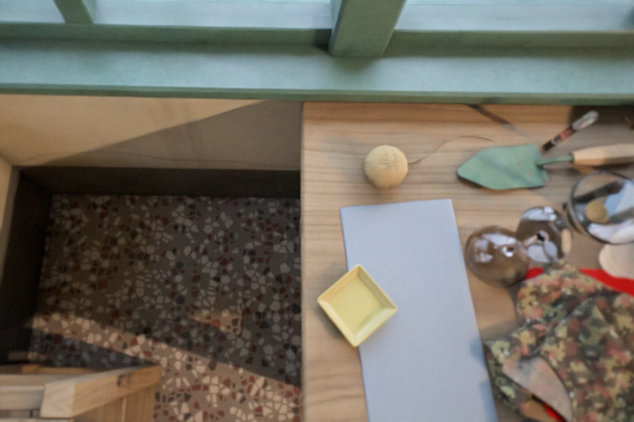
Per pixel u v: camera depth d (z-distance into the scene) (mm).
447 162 950
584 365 833
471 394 836
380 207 922
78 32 930
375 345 857
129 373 1193
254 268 1684
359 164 949
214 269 1684
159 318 1641
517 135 964
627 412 821
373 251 901
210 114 1116
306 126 970
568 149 957
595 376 825
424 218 916
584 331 836
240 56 945
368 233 909
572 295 858
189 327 1633
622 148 926
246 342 1620
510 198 931
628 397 823
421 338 861
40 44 952
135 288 1667
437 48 949
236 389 1582
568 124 971
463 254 902
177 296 1660
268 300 1656
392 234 909
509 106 981
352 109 980
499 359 825
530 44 939
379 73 935
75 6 863
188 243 1708
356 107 981
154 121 1159
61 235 1716
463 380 842
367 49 920
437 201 926
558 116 975
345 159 951
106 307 1651
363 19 836
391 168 880
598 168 946
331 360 853
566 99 934
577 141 961
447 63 940
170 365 1602
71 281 1674
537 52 946
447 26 905
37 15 912
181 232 1718
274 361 1604
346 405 834
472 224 917
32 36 947
